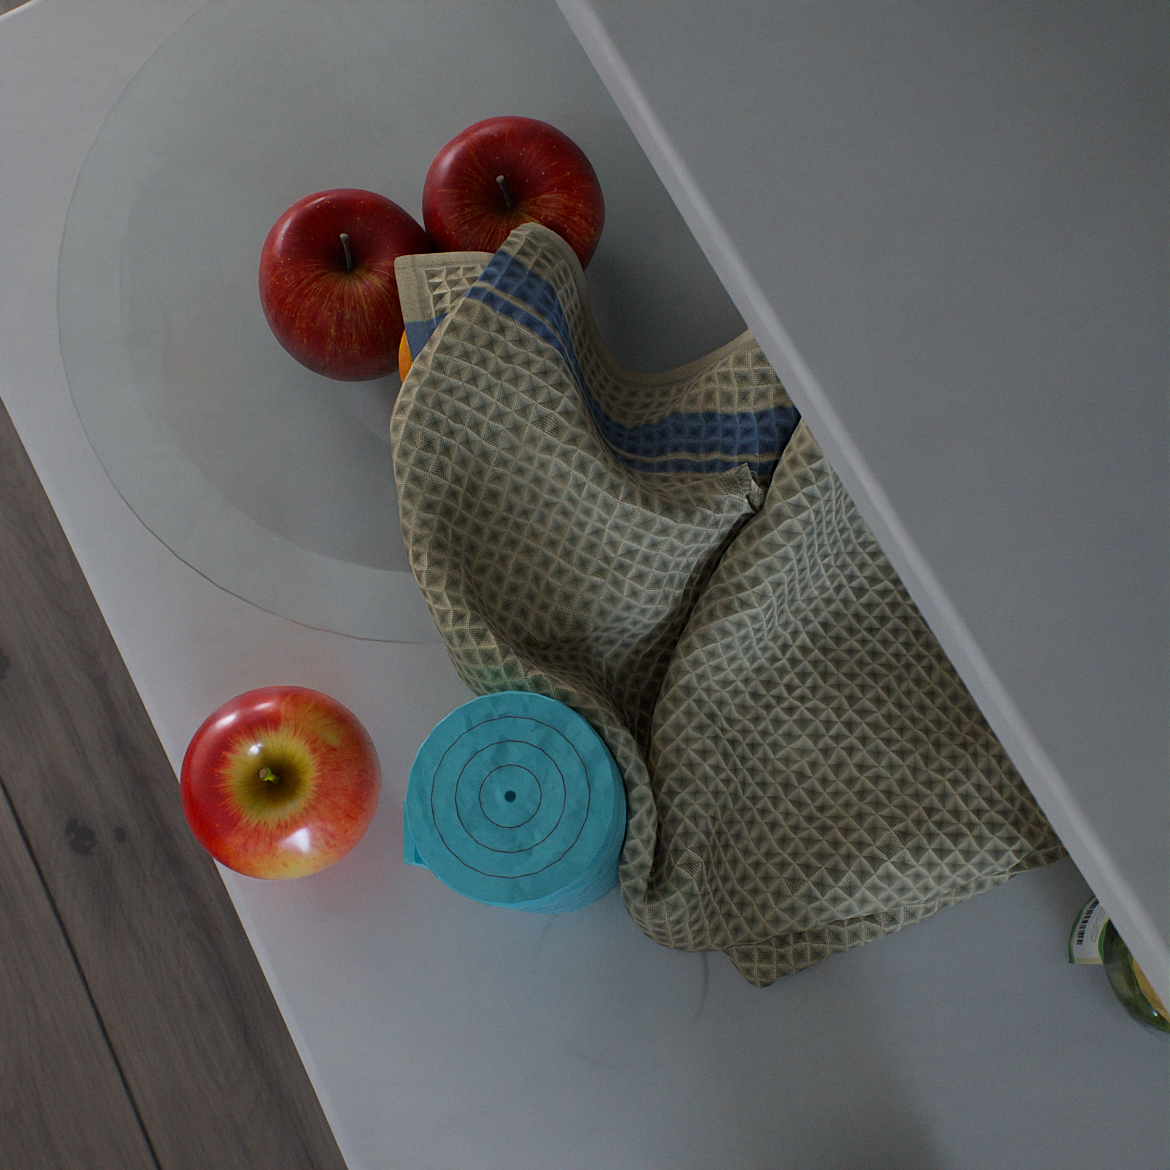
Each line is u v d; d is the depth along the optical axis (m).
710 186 0.324
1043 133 0.320
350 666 0.658
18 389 0.702
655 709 0.591
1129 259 0.312
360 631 0.661
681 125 0.328
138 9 0.742
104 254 0.714
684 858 0.570
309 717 0.589
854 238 0.319
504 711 0.528
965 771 0.600
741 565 0.582
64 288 0.711
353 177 0.712
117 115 0.730
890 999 0.608
